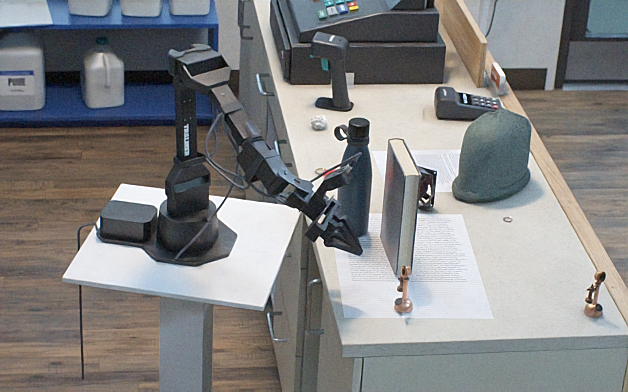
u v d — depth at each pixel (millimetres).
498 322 2915
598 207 5249
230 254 3193
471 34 3940
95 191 5176
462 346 2861
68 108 5614
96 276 3089
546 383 2931
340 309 2930
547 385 2934
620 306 2986
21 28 5363
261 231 3287
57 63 5801
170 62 3000
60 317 4472
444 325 2897
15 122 5572
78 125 5611
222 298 3038
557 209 3335
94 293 4599
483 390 2919
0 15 5417
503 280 3055
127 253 3176
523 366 2903
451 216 3283
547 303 2985
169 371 3348
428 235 3204
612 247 5012
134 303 4561
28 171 5282
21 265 4722
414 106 3781
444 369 2882
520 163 3360
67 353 4308
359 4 3884
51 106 5623
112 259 3152
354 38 3838
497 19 5944
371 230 3211
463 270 3082
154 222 3230
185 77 2969
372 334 2858
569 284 3053
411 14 3825
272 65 3966
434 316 2923
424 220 3261
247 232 3280
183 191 3144
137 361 4291
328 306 2988
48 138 5519
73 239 4881
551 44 6028
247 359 4328
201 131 5630
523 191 3403
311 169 3449
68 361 4273
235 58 5885
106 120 5615
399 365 2864
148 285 3068
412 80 3894
